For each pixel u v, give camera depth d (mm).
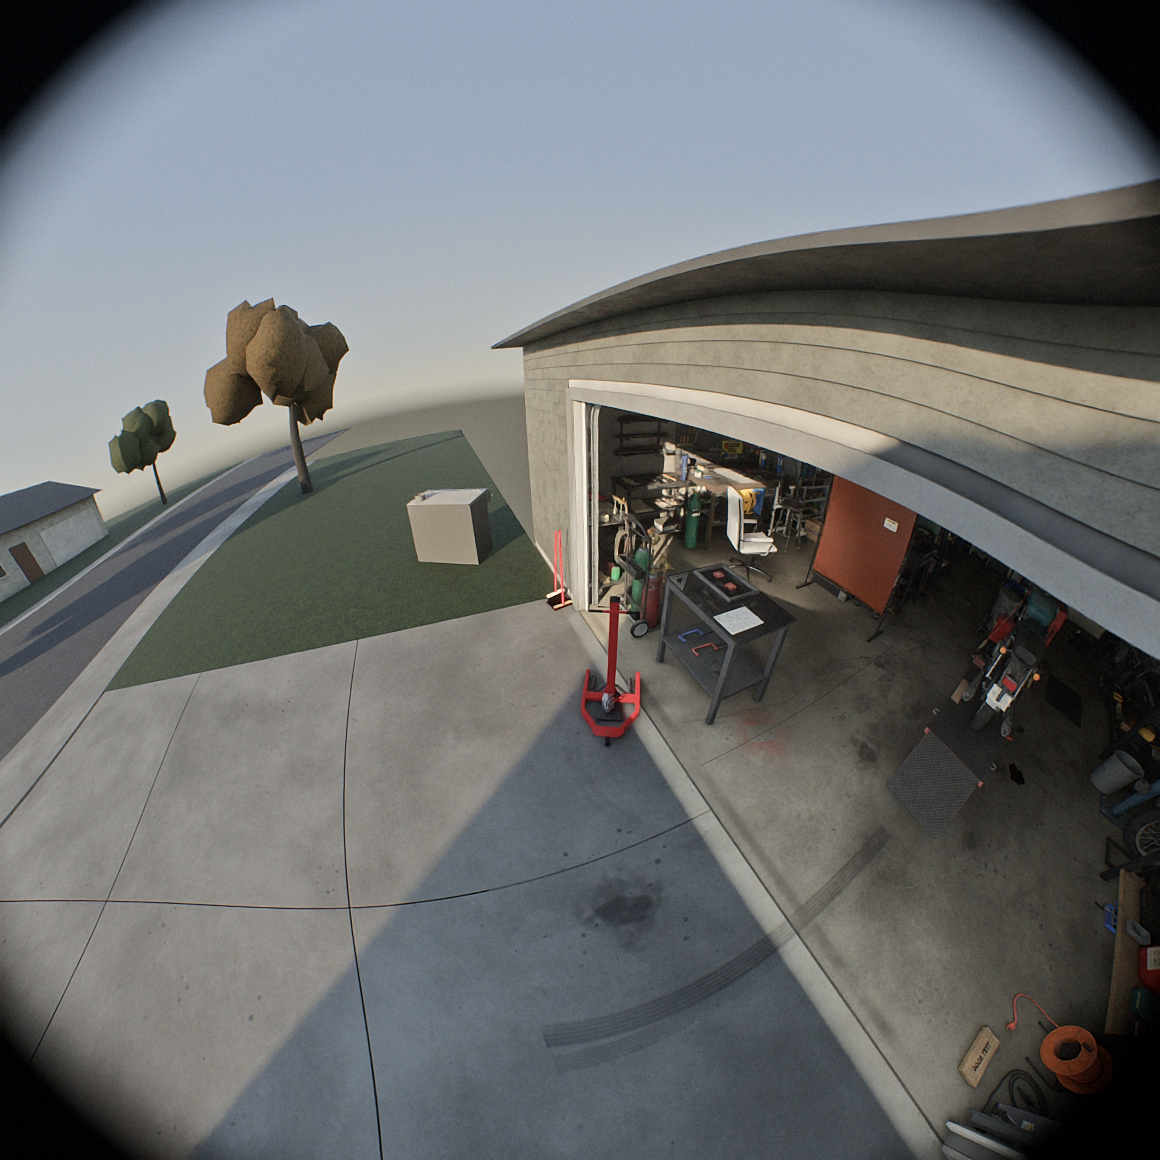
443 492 4994
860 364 756
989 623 3142
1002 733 1242
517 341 3377
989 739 1491
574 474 3274
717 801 2131
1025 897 746
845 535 3581
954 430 551
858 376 778
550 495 4140
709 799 2152
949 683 2581
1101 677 1753
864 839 1620
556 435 3494
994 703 1308
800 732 2516
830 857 1594
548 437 3762
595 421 3139
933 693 2535
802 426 1060
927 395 591
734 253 688
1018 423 377
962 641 3065
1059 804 1065
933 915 971
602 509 3751
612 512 3926
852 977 878
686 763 2421
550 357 3185
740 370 1234
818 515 5897
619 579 4218
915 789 1557
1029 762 1487
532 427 4286
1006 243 170
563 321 2136
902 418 692
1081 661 2127
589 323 2260
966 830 1328
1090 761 1160
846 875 1448
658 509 5114
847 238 398
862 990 794
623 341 1951
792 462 5231
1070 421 265
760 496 5187
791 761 2306
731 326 1181
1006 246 175
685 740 2594
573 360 2701
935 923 925
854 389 813
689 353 1471
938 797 1411
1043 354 271
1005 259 199
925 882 1174
